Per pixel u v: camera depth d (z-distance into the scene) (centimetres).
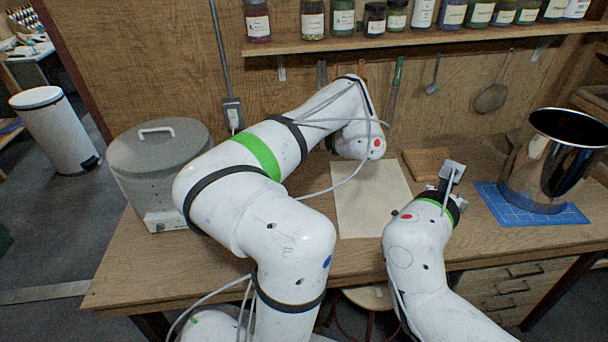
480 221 104.4
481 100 127.8
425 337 50.6
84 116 356.5
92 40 99.1
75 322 169.4
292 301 41.0
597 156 90.1
